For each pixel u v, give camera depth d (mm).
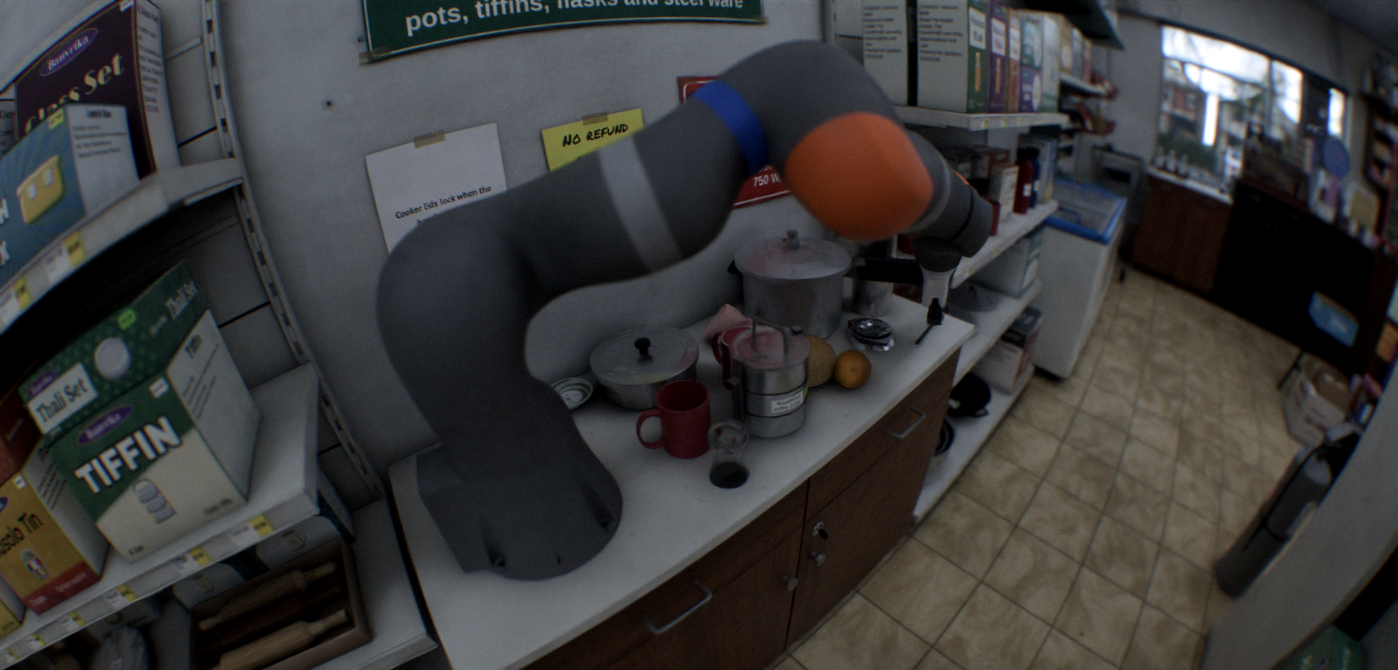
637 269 440
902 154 374
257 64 407
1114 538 1259
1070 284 1825
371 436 732
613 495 657
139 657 305
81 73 150
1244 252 2151
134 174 255
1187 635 822
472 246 411
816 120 377
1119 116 3039
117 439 223
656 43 793
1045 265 1904
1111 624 994
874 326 1002
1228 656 579
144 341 236
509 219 462
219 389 369
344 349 656
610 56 753
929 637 1161
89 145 159
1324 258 1399
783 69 396
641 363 875
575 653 557
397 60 544
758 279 946
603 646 590
